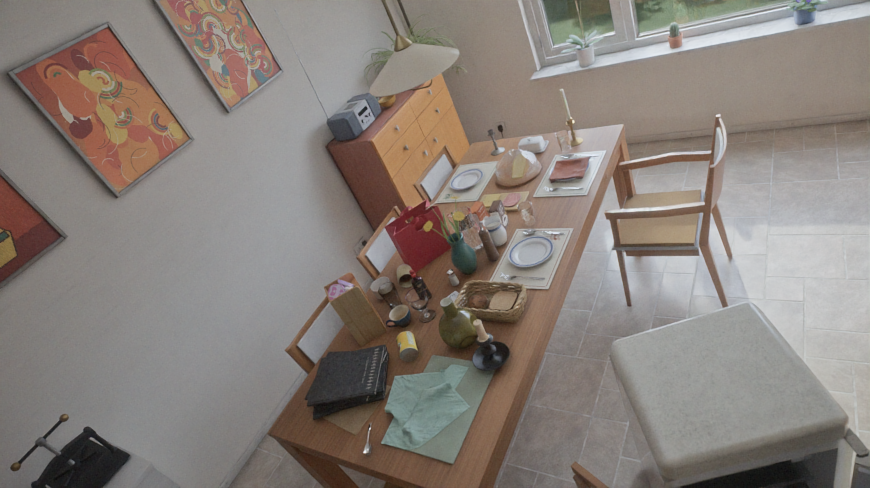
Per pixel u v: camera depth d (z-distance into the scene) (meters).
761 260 2.764
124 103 2.497
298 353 2.363
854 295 2.408
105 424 2.474
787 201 3.007
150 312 2.643
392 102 3.654
